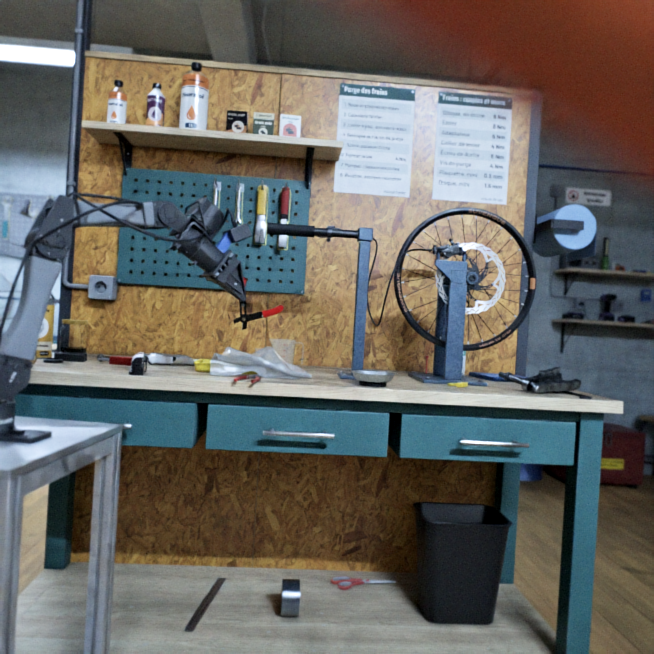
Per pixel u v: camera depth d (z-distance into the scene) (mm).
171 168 1948
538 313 4536
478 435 1435
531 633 1622
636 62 80
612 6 77
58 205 1116
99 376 1349
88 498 1939
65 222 1068
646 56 79
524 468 4180
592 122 89
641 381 4591
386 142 1990
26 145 4288
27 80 4285
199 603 1680
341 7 3605
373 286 1993
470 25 84
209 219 1340
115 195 1937
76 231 1930
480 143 2011
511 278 2022
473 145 2009
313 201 1978
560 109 90
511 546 1935
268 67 1961
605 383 4573
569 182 4543
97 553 1247
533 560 2716
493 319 2019
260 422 1402
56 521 1843
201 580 1826
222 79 1956
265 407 1404
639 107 83
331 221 1982
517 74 87
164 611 1623
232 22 3313
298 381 1447
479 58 88
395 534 2004
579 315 4281
